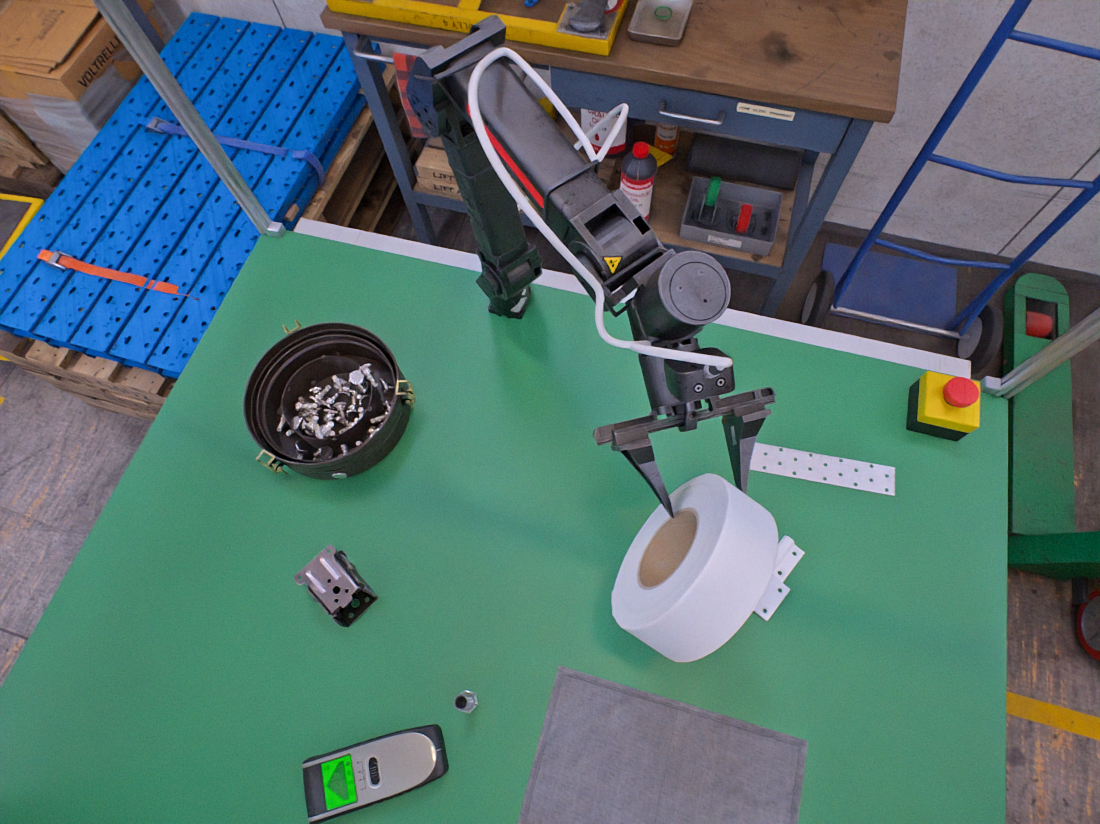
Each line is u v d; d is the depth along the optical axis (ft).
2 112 6.440
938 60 4.898
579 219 1.829
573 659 2.517
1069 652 5.068
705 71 3.943
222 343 3.181
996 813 2.251
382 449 2.812
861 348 3.040
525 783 2.348
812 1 4.170
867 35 4.018
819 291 5.833
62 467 6.069
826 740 2.366
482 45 1.900
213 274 4.937
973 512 2.690
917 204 6.172
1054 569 5.004
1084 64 4.627
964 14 4.559
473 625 2.585
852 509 2.716
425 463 2.879
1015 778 4.733
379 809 2.331
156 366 4.618
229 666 2.555
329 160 5.672
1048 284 6.145
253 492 2.854
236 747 2.433
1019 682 4.995
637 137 6.059
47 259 4.994
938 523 2.677
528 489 2.810
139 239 5.145
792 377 2.981
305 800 2.352
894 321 5.963
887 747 2.349
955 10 4.553
